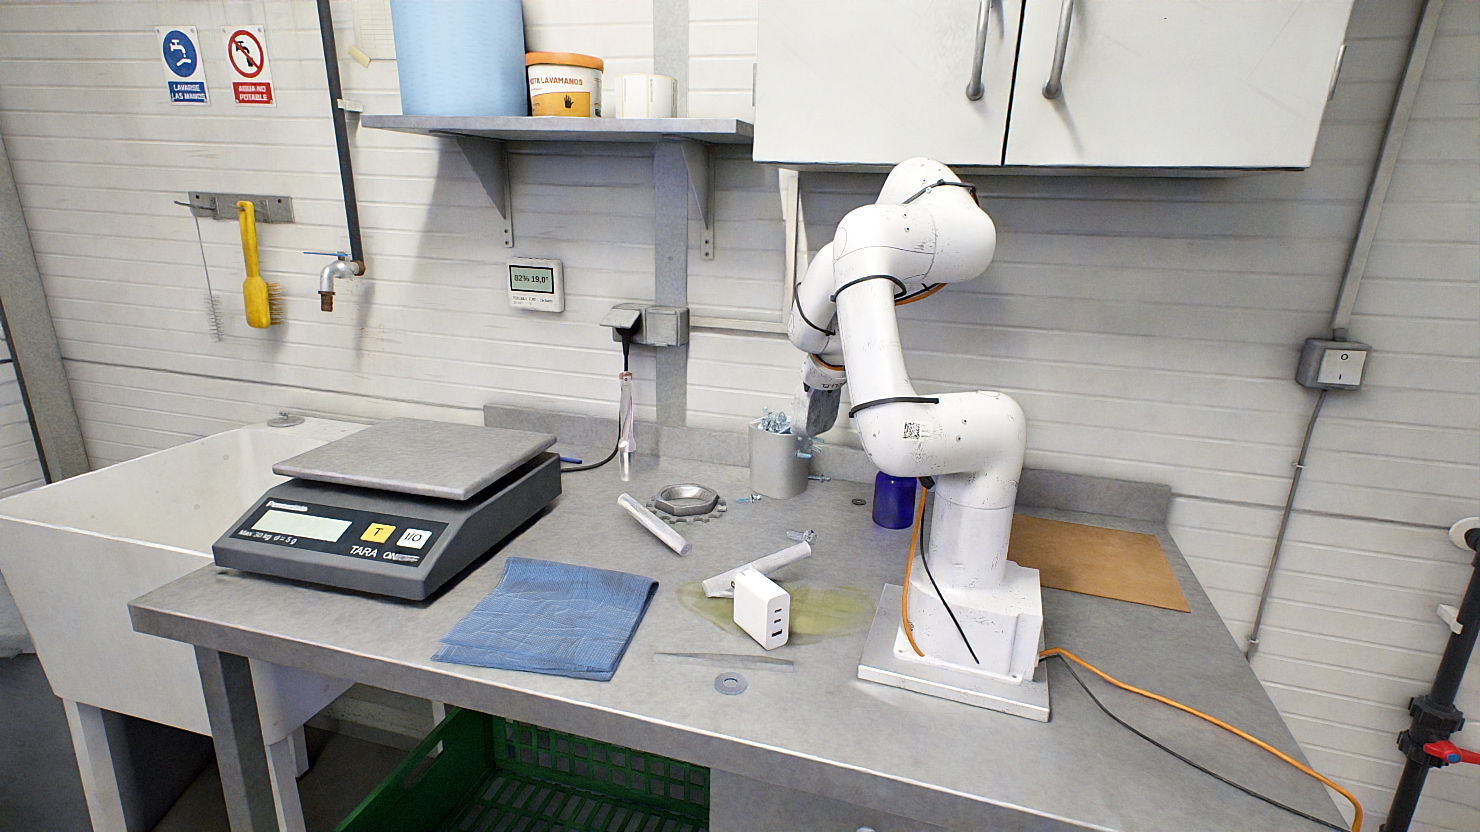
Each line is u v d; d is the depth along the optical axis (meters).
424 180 1.407
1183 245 1.084
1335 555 1.143
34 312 1.757
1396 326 1.041
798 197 1.219
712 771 0.746
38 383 1.780
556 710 0.737
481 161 1.290
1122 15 0.805
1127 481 1.185
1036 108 0.851
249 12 1.413
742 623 0.846
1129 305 1.126
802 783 0.676
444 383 1.527
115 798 1.361
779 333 1.293
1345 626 1.167
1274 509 1.152
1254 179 1.039
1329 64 0.769
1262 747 0.698
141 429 1.813
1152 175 1.012
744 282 1.285
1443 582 1.113
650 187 1.287
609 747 1.422
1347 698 1.197
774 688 0.755
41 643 1.213
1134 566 1.030
